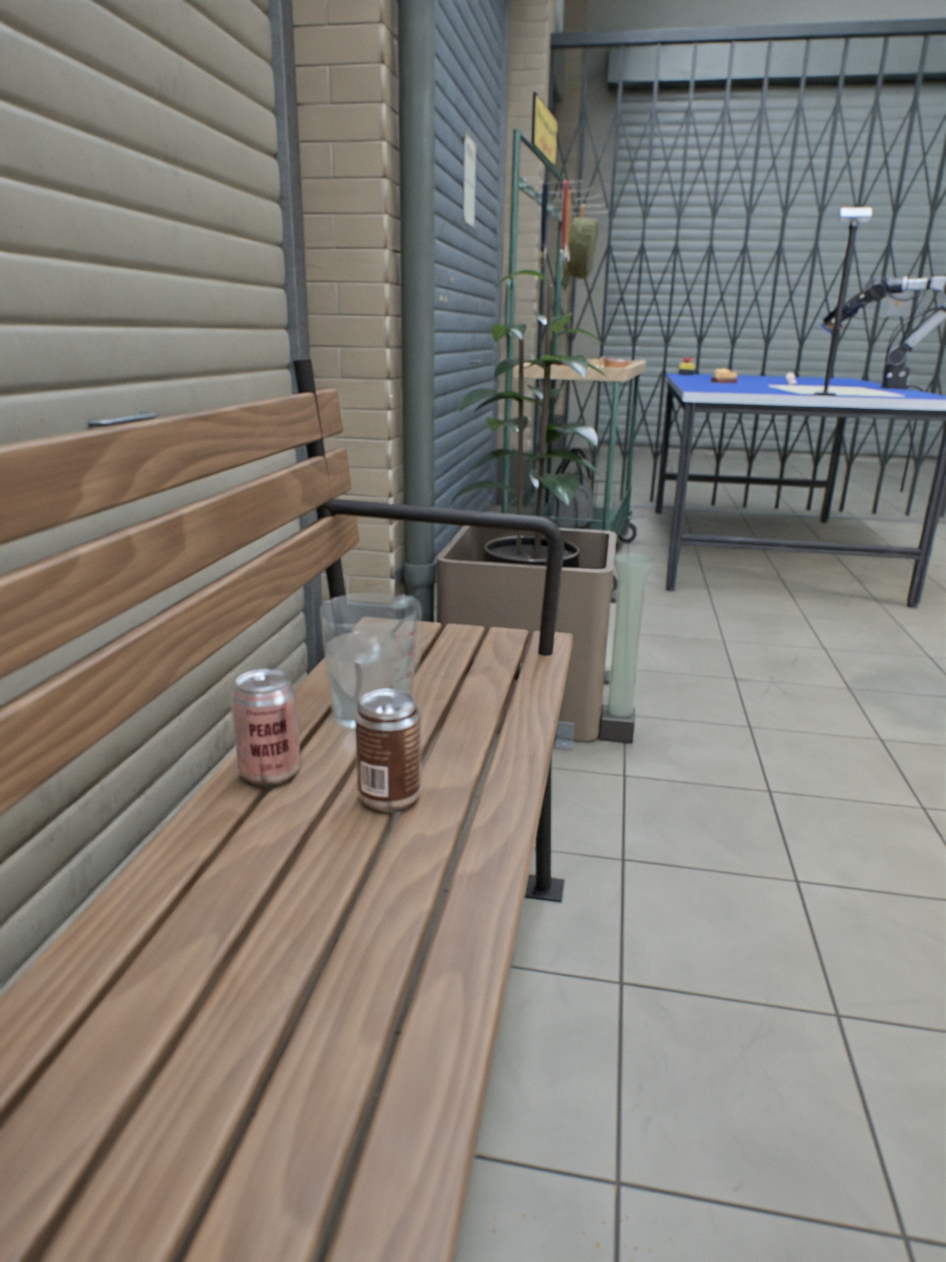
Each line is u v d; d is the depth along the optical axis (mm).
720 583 3142
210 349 1344
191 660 821
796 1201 894
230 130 1356
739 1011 1144
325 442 1772
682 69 5621
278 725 831
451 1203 452
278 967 617
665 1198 894
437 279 2844
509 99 3816
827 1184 912
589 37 3800
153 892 696
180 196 1220
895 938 1290
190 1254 425
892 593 3061
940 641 2579
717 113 5816
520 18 3698
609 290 6343
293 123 1539
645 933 1290
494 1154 938
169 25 1158
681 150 5934
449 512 1178
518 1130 967
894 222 3849
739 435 6538
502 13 3635
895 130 5661
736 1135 966
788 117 5747
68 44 964
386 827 805
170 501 1262
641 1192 899
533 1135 961
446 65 2728
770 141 3824
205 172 1292
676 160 5967
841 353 6202
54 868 1060
